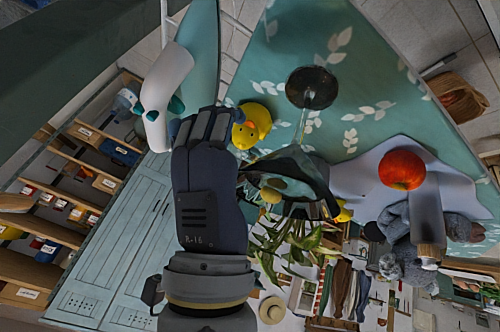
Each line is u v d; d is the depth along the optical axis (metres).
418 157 0.234
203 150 0.115
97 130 1.307
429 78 0.810
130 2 0.219
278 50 0.195
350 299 2.357
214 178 0.112
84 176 1.409
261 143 0.386
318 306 2.253
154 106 0.184
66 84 0.191
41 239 1.147
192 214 0.112
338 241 2.268
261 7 0.805
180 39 0.171
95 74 0.224
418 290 4.348
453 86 0.679
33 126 0.178
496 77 0.694
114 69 1.524
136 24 0.244
